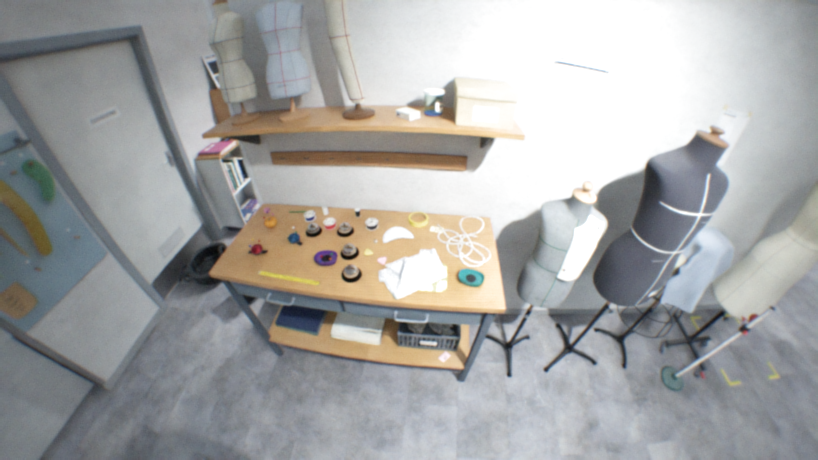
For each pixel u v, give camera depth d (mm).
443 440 1276
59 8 823
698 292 1001
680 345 1537
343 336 1537
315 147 1276
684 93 846
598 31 795
